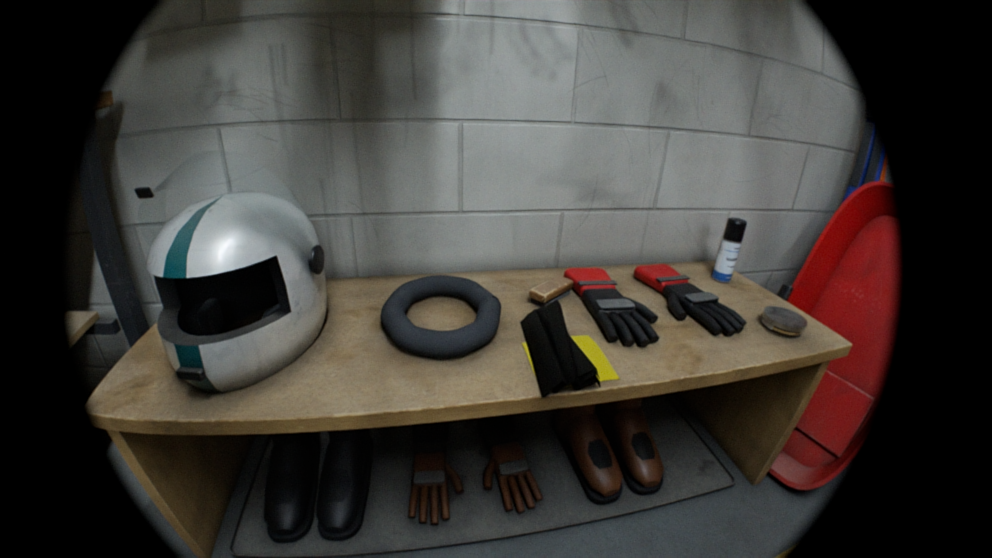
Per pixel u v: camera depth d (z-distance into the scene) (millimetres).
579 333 667
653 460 827
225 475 760
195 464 653
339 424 480
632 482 829
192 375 443
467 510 787
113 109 617
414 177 791
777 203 979
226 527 698
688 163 883
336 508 705
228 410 465
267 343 502
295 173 746
